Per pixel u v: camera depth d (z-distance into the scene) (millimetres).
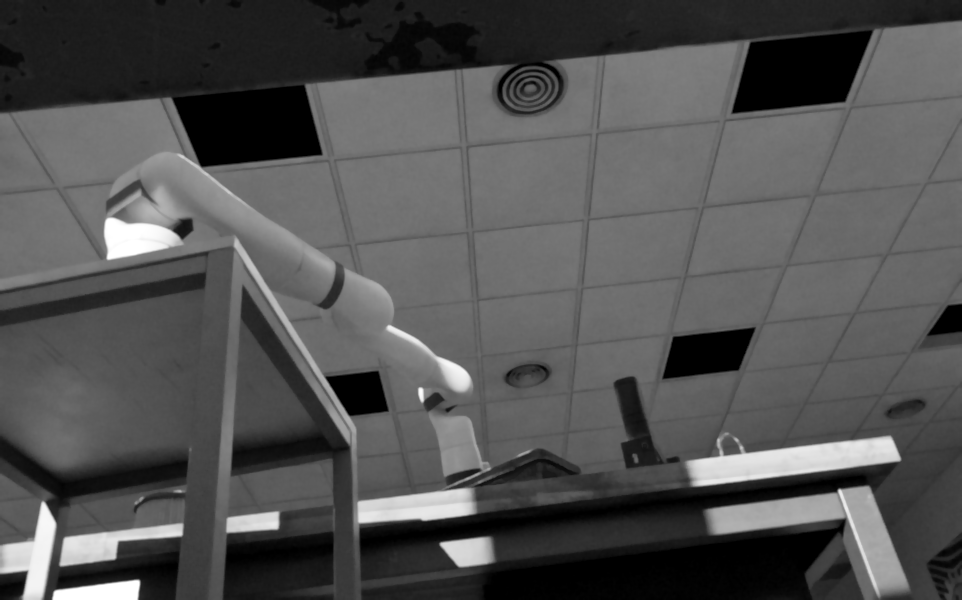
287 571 1251
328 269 1362
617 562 1505
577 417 6239
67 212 3973
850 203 4628
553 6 70
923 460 7737
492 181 4152
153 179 1106
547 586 1425
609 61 3652
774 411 6558
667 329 5993
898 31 3714
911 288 5391
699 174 4295
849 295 5366
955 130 4272
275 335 893
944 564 8132
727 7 72
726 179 4350
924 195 4651
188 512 662
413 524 1253
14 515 6400
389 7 68
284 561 1259
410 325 5044
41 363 923
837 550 1404
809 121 4089
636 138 4039
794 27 75
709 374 5952
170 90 72
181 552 644
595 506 1283
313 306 4780
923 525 8495
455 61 74
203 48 69
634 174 4236
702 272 4980
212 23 68
